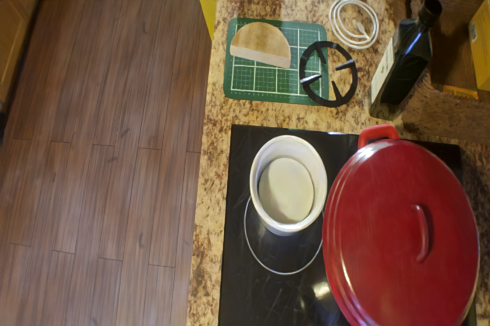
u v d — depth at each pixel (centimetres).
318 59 80.0
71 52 191.2
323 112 76.5
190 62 187.8
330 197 54.8
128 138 175.6
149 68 187.0
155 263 158.2
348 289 48.9
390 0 85.6
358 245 49.7
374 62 80.2
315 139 74.2
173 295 154.2
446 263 48.2
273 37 78.4
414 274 47.7
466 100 62.2
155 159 172.3
